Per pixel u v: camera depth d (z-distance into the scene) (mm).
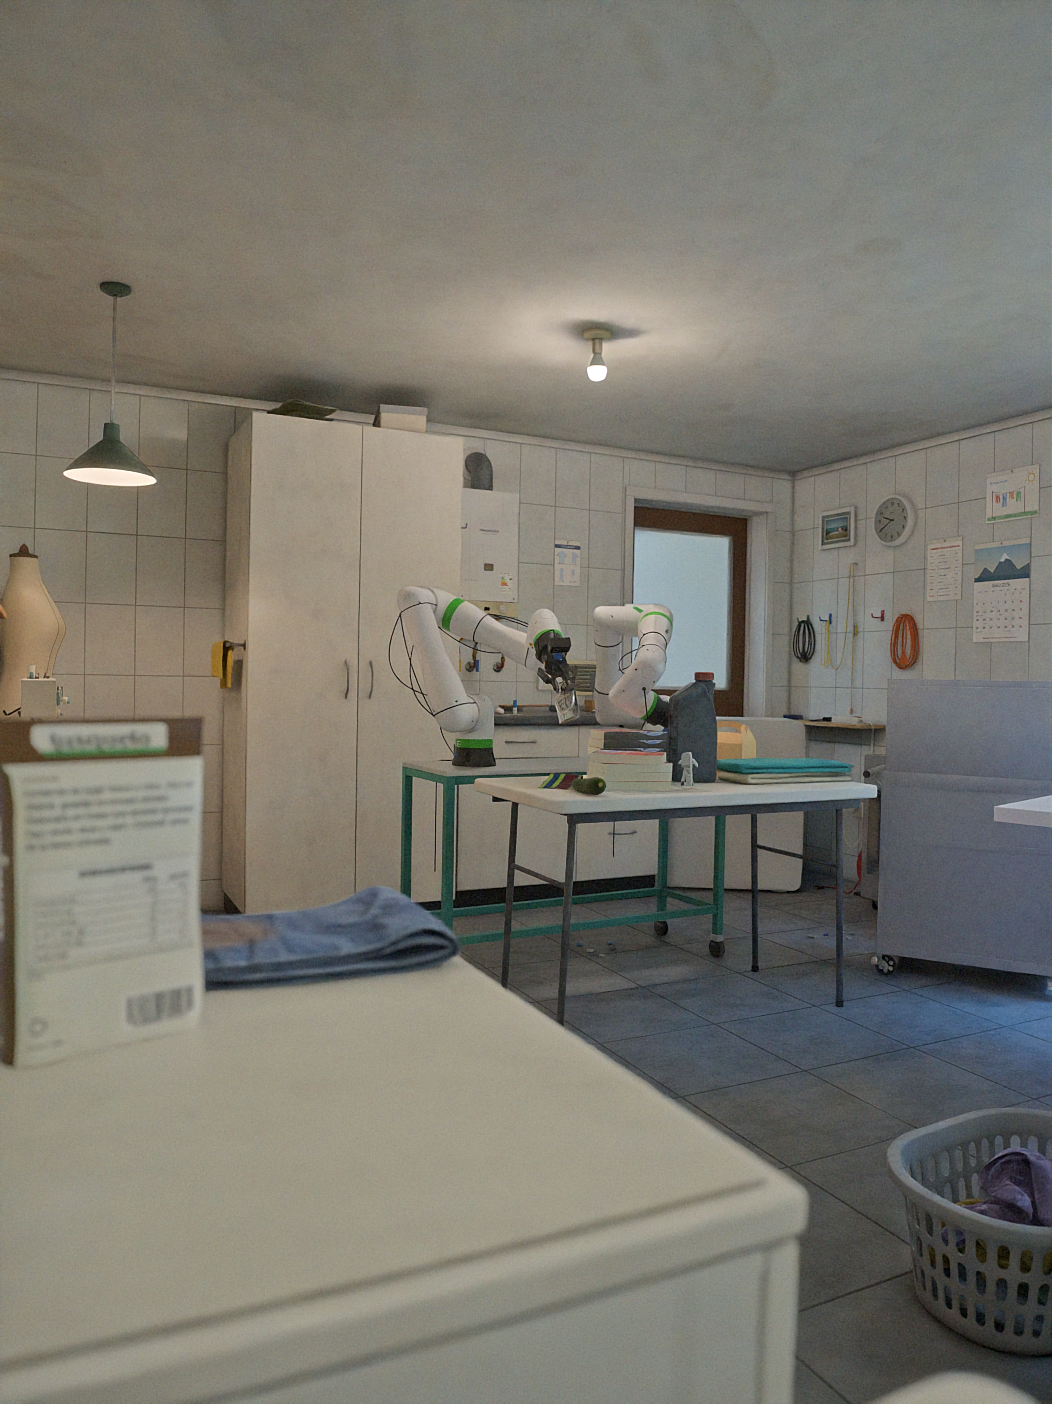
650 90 2039
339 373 4055
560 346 3679
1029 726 3384
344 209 2604
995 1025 3097
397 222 2678
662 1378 398
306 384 4216
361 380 4149
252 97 2083
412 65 1967
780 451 5280
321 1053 570
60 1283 343
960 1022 3125
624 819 2844
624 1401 390
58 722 563
